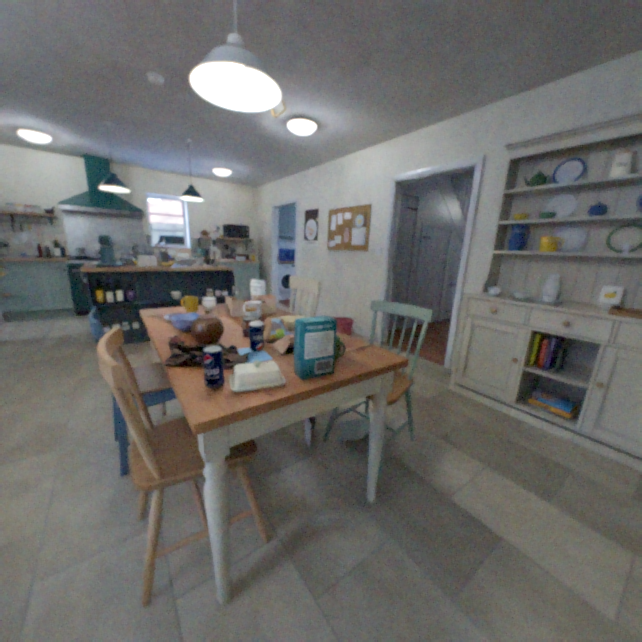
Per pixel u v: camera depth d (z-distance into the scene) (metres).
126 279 3.359
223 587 0.948
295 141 3.510
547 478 1.583
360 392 1.129
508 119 2.379
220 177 5.511
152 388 1.489
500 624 0.946
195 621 0.923
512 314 2.110
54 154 4.381
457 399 2.410
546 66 1.959
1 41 1.926
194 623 0.918
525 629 0.936
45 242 4.529
